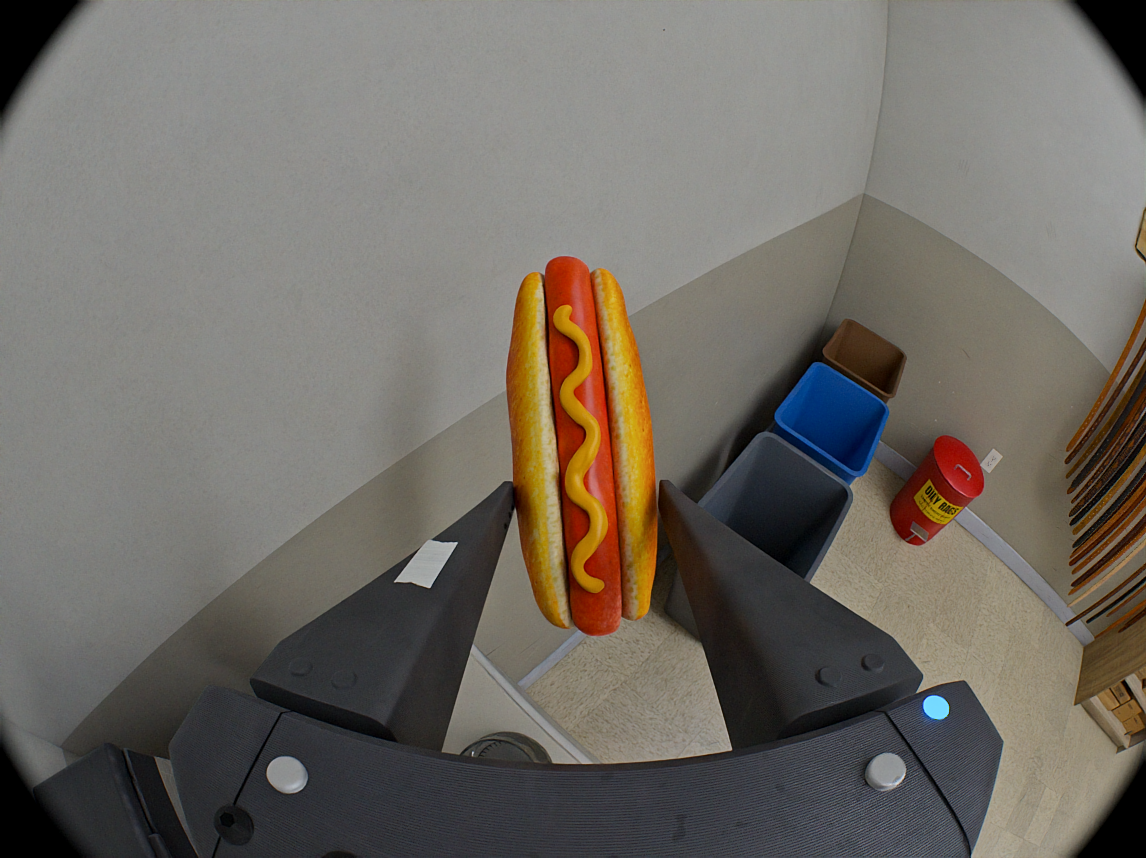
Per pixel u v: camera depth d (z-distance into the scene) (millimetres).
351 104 156
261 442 230
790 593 77
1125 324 366
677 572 1065
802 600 73
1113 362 473
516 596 690
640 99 293
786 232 713
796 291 979
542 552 149
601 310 165
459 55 176
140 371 137
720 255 560
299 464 263
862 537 1440
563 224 329
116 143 61
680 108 331
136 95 53
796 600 74
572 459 150
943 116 679
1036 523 1005
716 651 81
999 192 672
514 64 204
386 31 135
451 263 276
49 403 82
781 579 83
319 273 207
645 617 1307
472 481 432
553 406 164
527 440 158
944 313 1121
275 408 228
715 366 785
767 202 582
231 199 139
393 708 50
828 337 1625
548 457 154
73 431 103
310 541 303
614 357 160
